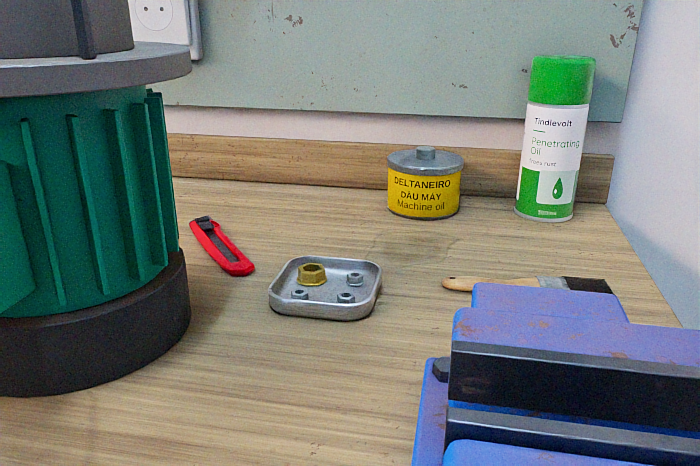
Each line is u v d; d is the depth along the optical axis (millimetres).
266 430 328
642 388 193
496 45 654
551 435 163
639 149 686
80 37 292
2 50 295
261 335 421
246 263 519
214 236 588
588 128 689
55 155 320
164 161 388
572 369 195
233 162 776
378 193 736
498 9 640
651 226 717
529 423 167
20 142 310
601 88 649
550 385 199
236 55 718
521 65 657
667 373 190
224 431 327
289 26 692
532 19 637
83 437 322
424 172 621
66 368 352
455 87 680
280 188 755
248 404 349
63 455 309
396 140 741
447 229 620
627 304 467
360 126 743
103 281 348
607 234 608
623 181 703
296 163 758
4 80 271
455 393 209
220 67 728
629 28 621
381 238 596
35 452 311
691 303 743
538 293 318
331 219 647
